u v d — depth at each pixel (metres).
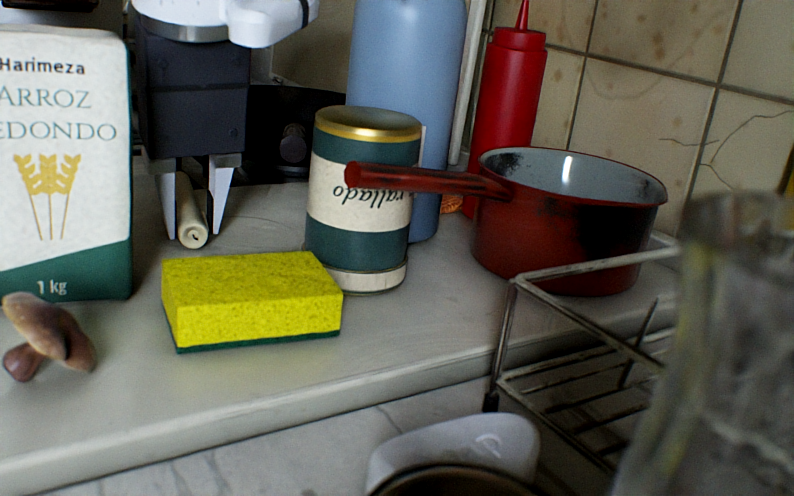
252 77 1.369
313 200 0.522
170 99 0.499
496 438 0.368
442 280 0.572
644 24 0.681
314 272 0.484
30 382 0.388
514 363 0.500
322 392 0.417
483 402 0.437
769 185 0.599
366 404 0.438
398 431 0.411
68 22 0.850
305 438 0.396
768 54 0.589
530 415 0.440
